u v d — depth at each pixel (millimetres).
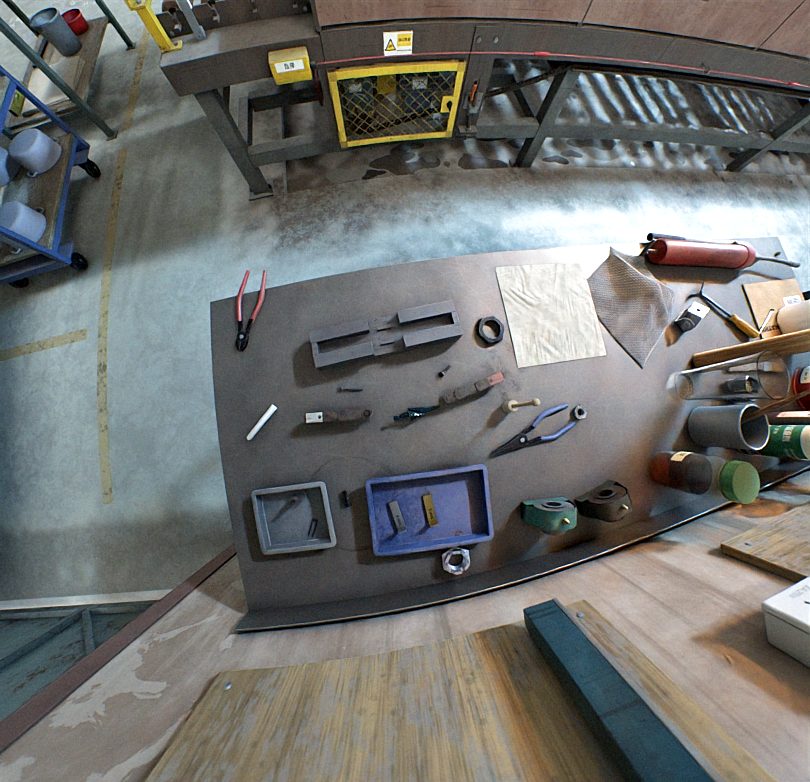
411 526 445
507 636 288
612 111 1781
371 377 483
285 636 364
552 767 154
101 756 198
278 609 412
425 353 492
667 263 512
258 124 1570
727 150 1792
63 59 1399
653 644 236
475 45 849
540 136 1372
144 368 1309
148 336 1335
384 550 424
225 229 1441
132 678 292
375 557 438
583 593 342
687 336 517
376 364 486
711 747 136
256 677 276
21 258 1127
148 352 1322
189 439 1265
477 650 277
